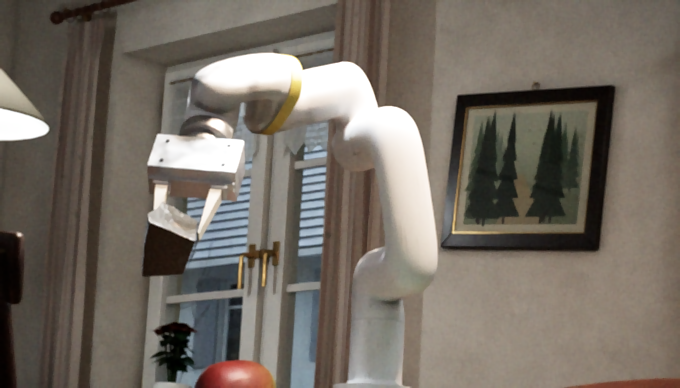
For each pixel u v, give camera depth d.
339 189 5.354
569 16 5.028
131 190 6.284
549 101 4.993
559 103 4.970
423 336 5.182
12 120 5.355
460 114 5.198
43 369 6.099
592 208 4.836
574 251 4.882
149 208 6.329
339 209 5.345
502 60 5.161
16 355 6.408
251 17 5.892
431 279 2.908
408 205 2.891
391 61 5.447
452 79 5.274
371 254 2.973
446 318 5.137
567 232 4.879
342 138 2.995
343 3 5.488
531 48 5.098
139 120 6.336
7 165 6.632
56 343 6.140
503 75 5.149
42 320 6.167
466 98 5.193
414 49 5.393
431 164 5.272
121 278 6.220
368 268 2.956
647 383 3.301
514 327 4.973
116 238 6.221
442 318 5.147
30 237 6.469
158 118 6.393
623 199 4.805
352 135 2.964
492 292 5.044
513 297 4.992
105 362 6.142
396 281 2.897
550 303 4.906
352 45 5.433
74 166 6.203
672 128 4.740
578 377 4.804
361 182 5.305
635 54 4.859
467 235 5.105
